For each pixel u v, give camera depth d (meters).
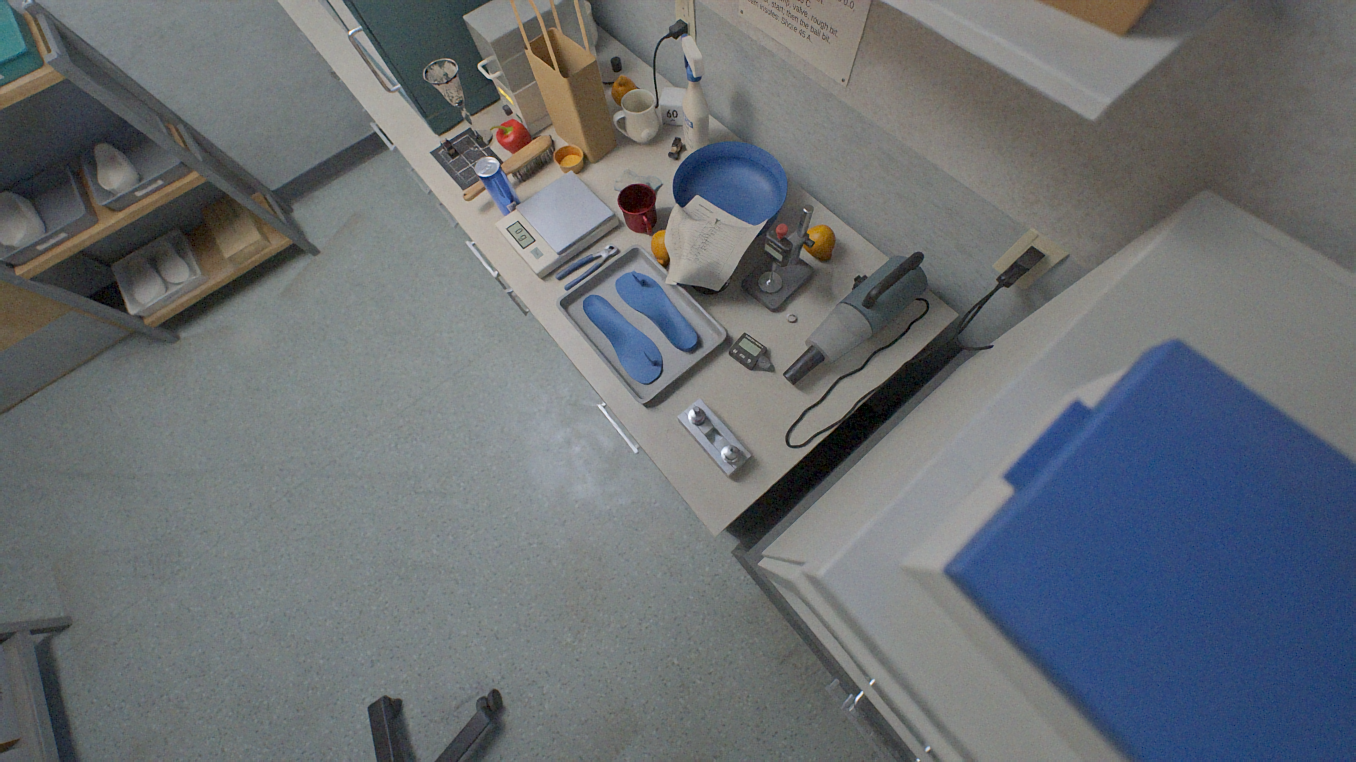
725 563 1.580
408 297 2.046
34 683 1.449
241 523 1.723
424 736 1.448
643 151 1.225
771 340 1.006
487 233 1.155
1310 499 0.299
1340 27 0.428
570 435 1.775
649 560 1.597
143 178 1.680
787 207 1.132
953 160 0.811
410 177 2.304
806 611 0.787
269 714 1.493
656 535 1.625
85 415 1.923
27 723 1.399
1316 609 0.277
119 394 1.950
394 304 2.037
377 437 1.816
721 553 1.592
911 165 0.885
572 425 1.789
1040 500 0.308
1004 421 0.442
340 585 1.624
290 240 2.037
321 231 2.210
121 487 1.800
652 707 1.442
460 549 1.645
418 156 1.264
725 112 1.235
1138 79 0.406
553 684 1.479
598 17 1.434
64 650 1.598
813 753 1.377
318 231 2.211
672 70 1.303
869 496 0.524
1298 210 0.523
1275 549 0.290
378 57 1.330
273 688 1.519
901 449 0.642
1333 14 0.426
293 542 1.687
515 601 1.574
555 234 1.087
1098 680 0.271
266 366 1.959
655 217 1.113
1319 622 0.275
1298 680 0.265
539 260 1.077
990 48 0.443
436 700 1.481
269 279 2.124
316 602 1.608
